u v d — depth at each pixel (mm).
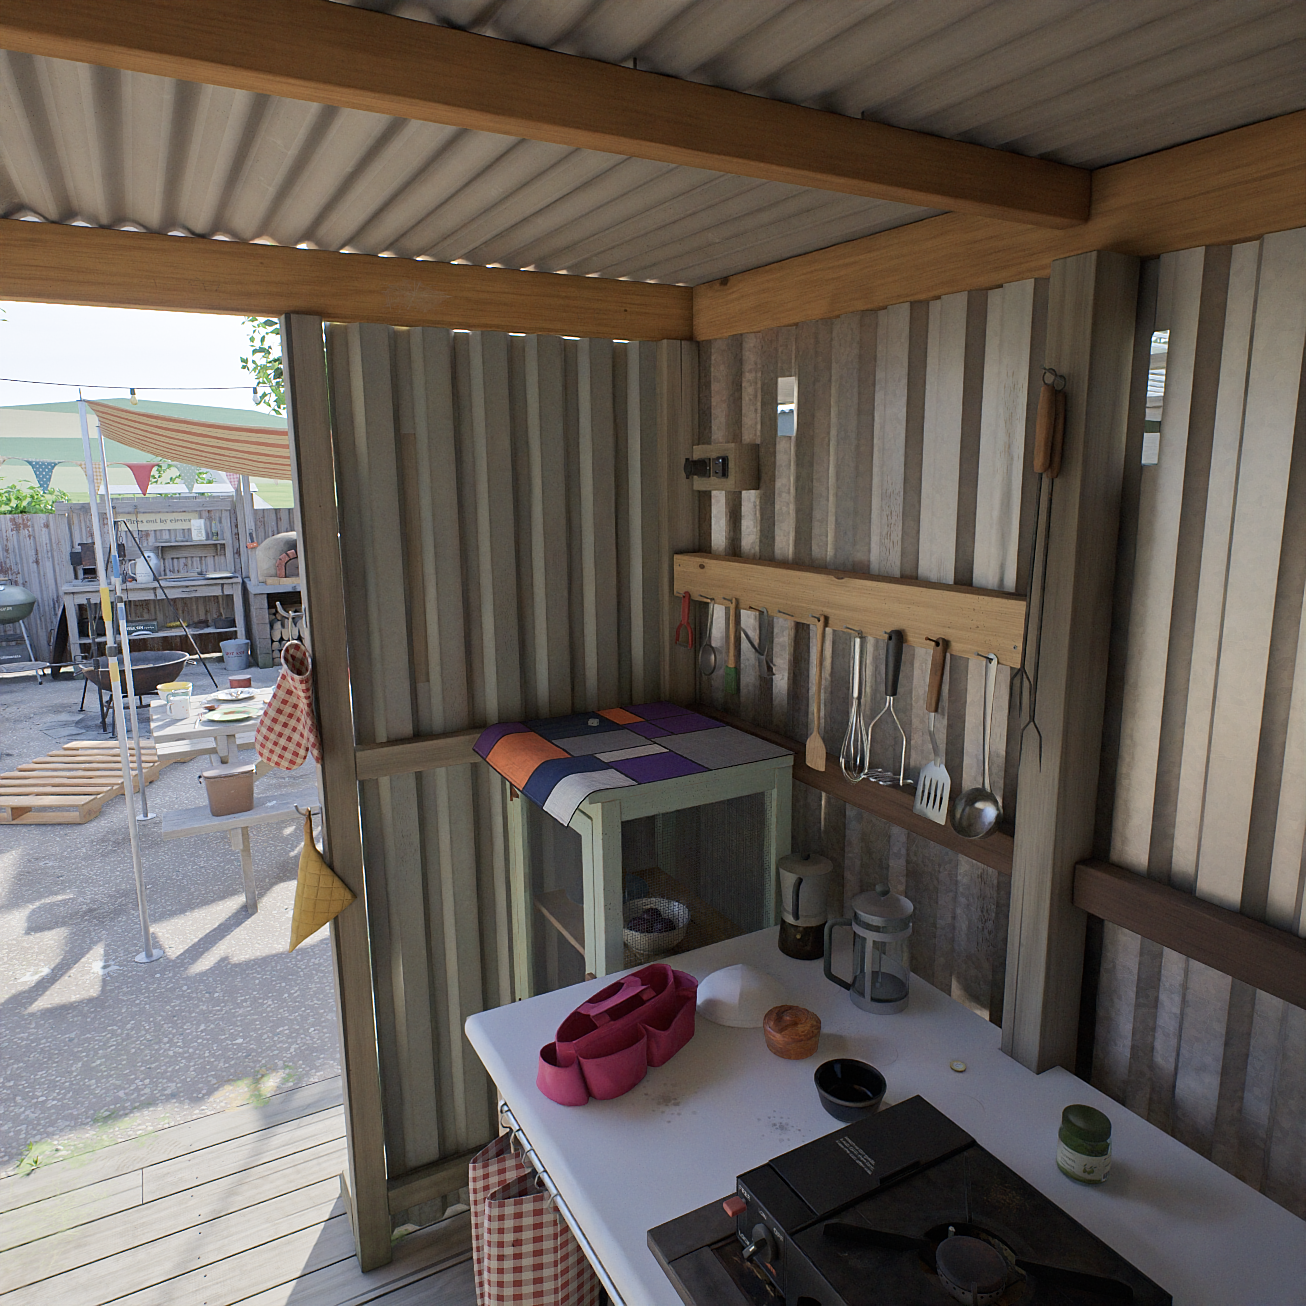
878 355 1679
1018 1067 1393
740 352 2010
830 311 1735
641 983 1519
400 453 1928
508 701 2110
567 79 887
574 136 915
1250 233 1083
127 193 1456
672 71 934
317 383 1767
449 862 2107
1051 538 1263
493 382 1978
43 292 1562
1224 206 1105
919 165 1105
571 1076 1306
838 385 1745
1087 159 1206
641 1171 1194
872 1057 1421
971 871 1573
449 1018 2191
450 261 1868
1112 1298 890
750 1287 1002
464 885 2129
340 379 1853
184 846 4589
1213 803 1195
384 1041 2121
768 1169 1056
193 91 1033
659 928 1745
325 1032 3031
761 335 1939
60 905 3965
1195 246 1142
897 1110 1148
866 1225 955
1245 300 1124
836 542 1795
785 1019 1437
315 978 3360
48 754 5802
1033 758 1326
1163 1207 1125
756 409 2022
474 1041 1500
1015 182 1183
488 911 2197
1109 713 1341
